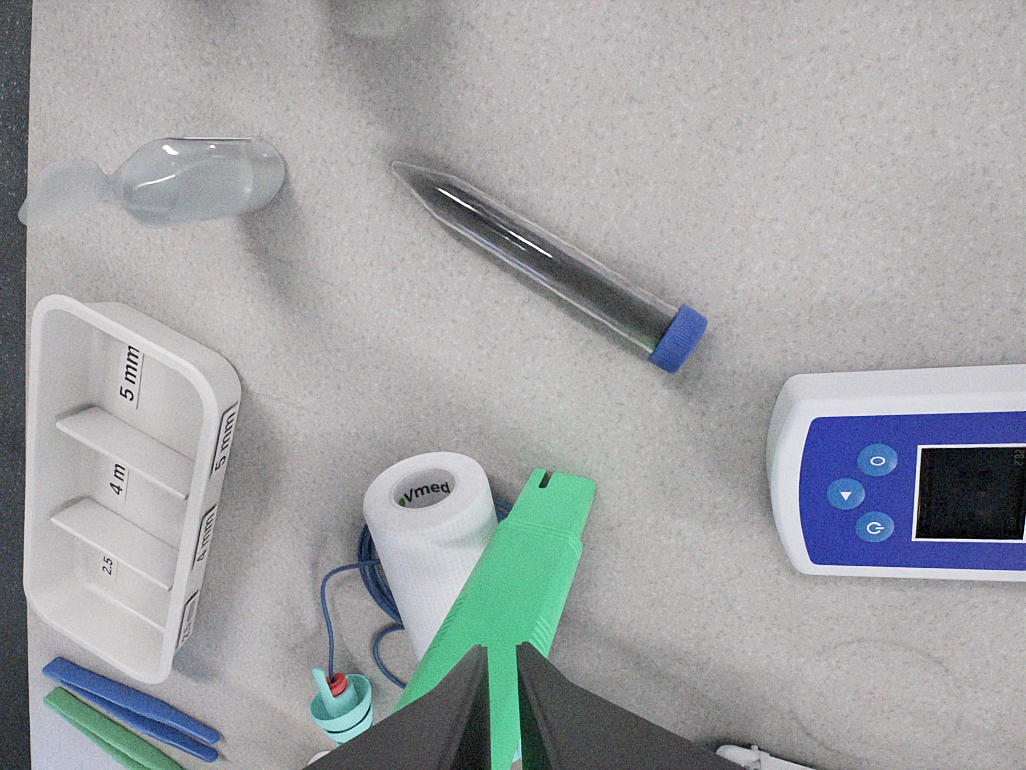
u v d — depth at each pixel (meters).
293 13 0.218
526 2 0.197
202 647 0.354
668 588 0.256
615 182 0.208
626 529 0.252
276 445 0.287
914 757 0.251
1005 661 0.227
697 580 0.251
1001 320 0.190
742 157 0.195
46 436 0.292
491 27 0.202
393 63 0.215
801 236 0.198
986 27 0.167
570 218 0.216
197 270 0.267
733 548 0.242
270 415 0.282
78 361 0.287
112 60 0.244
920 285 0.193
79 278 0.287
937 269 0.191
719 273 0.209
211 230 0.258
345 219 0.240
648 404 0.231
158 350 0.249
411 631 0.236
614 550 0.256
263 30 0.223
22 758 2.172
